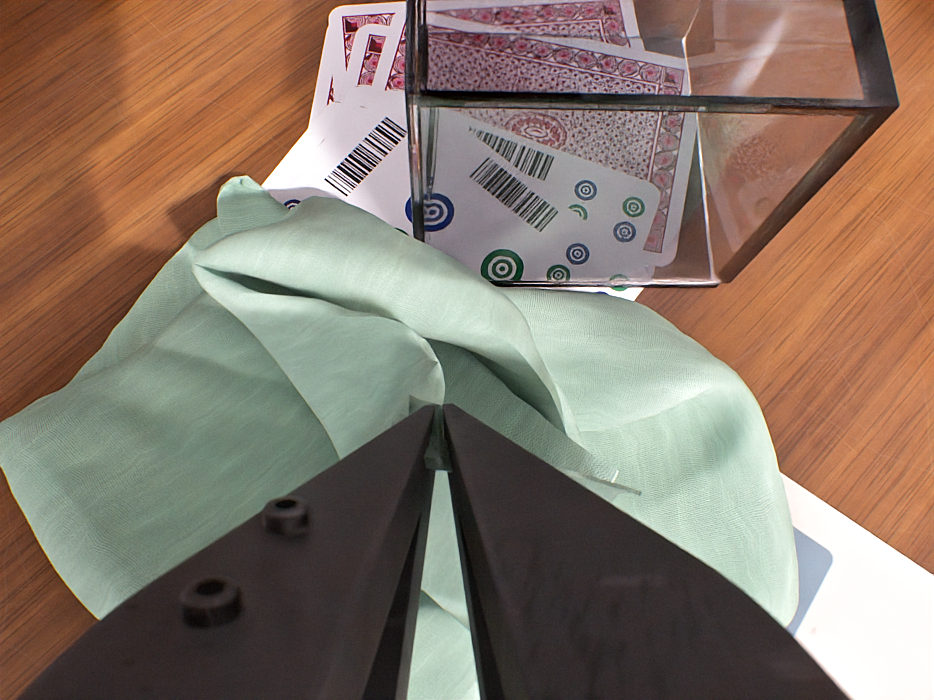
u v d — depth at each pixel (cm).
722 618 5.4
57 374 17.7
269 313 12.9
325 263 13.4
